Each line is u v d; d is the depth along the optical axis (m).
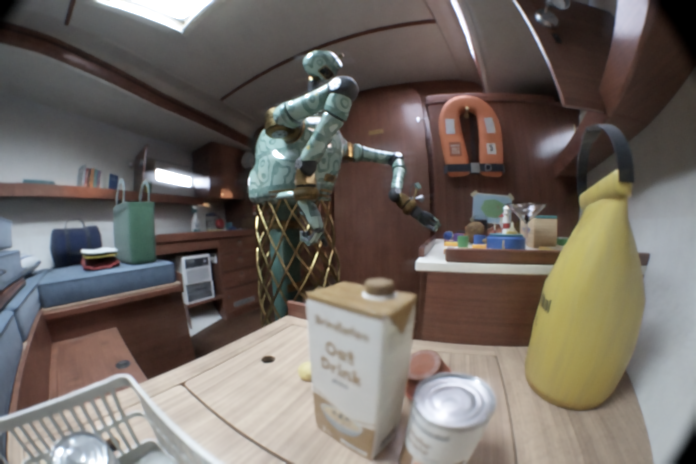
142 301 0.764
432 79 1.396
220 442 0.182
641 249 0.204
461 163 0.938
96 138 0.976
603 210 0.148
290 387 0.313
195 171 2.115
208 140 1.929
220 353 0.395
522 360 0.302
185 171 2.030
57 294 0.402
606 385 0.110
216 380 0.307
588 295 0.156
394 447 0.189
